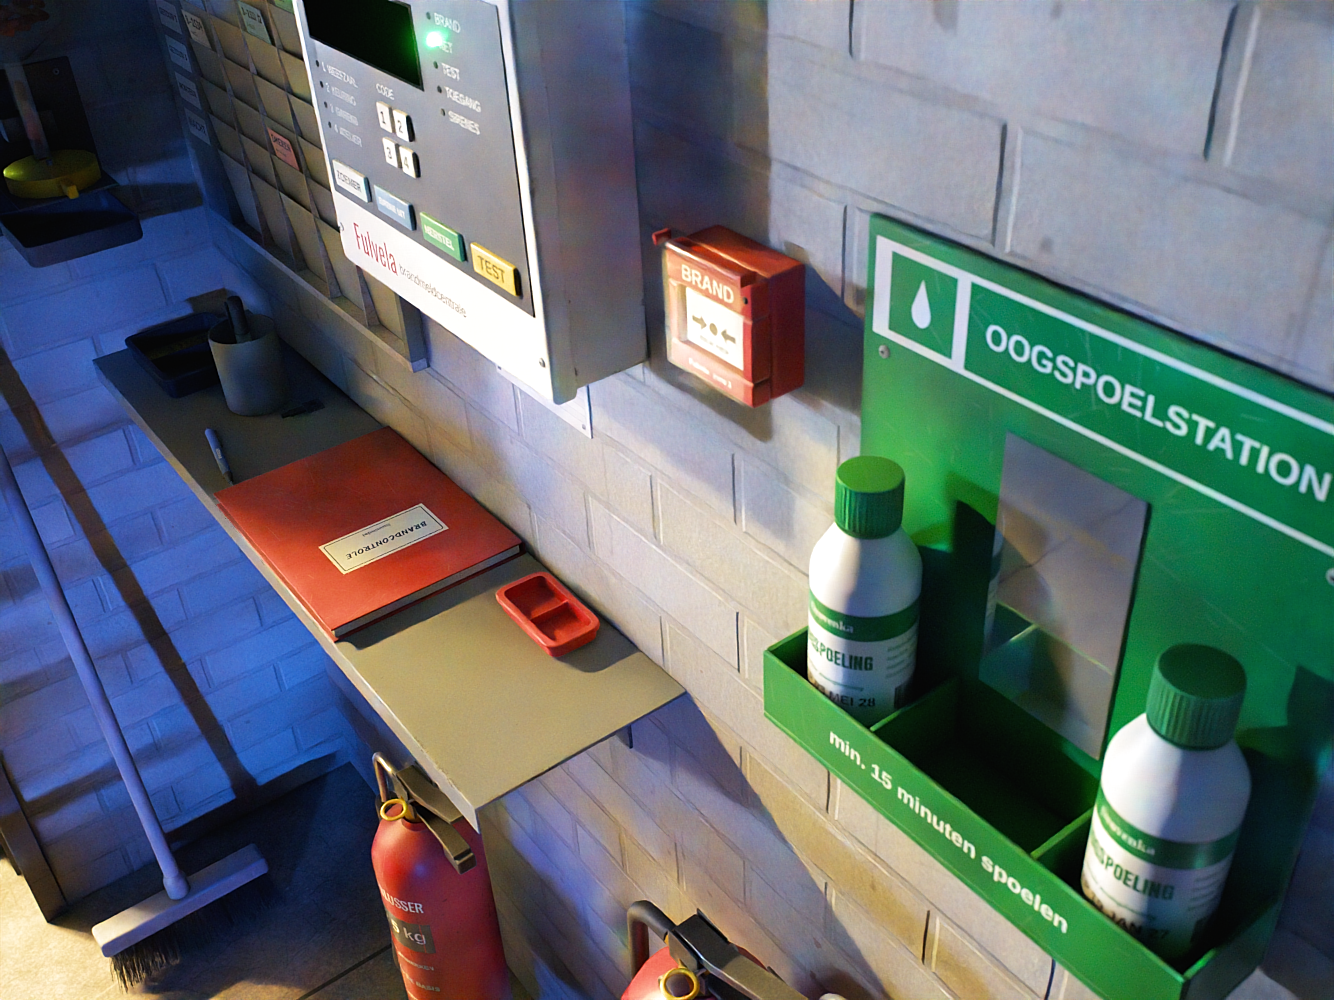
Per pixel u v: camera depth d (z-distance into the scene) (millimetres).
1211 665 620
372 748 2293
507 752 1130
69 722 2089
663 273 950
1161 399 623
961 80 659
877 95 710
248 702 2284
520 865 1826
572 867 1643
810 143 768
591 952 1713
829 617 796
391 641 1258
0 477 1763
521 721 1160
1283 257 555
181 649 2155
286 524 1397
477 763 1121
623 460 1112
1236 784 630
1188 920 669
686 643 1148
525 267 921
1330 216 532
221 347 1567
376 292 1405
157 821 2051
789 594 978
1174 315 610
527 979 2032
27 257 1612
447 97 918
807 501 912
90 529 1967
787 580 973
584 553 1250
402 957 1713
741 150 823
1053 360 669
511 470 1317
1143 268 614
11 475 1772
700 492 1027
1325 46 508
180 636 2143
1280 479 587
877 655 800
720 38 798
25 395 1823
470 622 1275
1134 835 648
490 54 846
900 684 823
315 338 1670
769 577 992
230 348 1564
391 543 1359
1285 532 596
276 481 1467
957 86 662
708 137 845
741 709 1111
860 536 769
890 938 1053
